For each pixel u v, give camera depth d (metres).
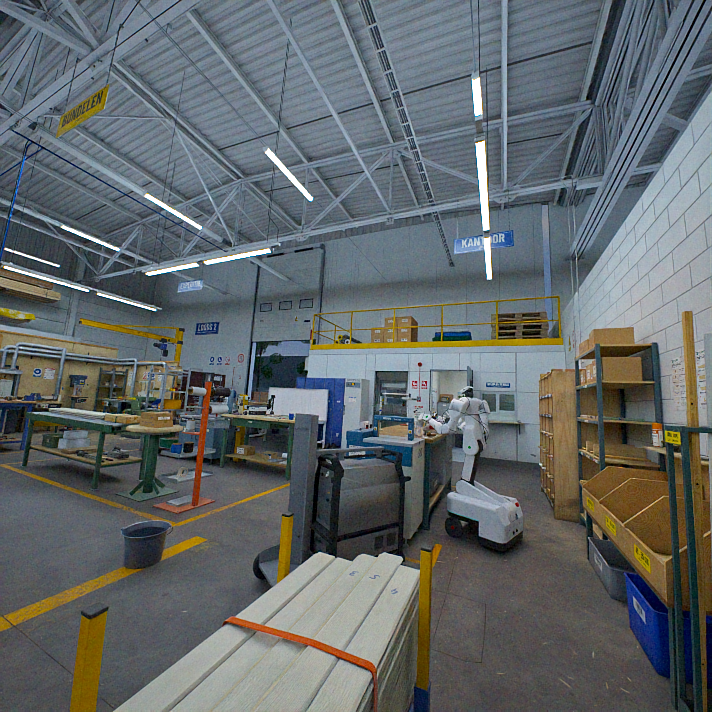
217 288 14.942
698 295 2.132
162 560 2.243
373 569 1.378
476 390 7.029
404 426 4.706
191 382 11.828
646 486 2.151
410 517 2.667
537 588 2.144
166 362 8.404
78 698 0.711
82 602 1.738
